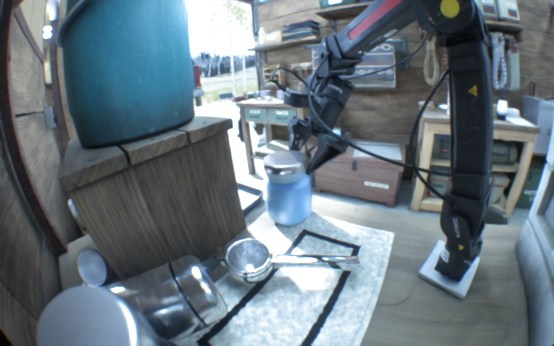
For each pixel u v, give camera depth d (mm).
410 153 192
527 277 86
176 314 134
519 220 766
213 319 156
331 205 444
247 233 374
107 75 184
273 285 248
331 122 386
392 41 1216
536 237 108
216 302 164
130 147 204
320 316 190
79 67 166
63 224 369
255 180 594
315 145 2364
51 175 442
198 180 289
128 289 134
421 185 1279
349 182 1618
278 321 188
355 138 2055
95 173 155
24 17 206
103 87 184
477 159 161
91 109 183
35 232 162
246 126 2170
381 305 189
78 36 155
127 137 215
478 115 155
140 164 211
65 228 371
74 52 160
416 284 204
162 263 228
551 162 112
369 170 1492
